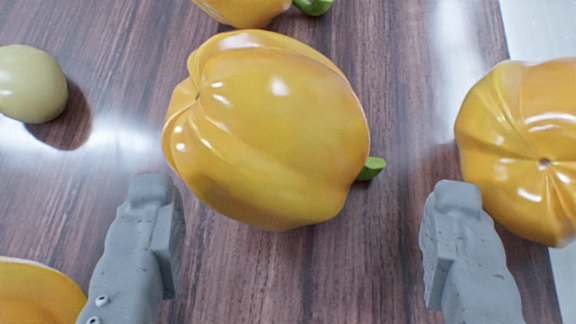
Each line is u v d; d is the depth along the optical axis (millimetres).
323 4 283
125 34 294
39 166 249
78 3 310
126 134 256
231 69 158
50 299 161
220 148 152
